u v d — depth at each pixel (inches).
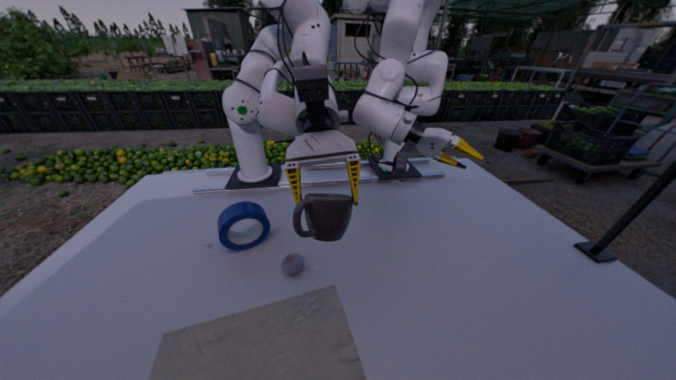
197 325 15.58
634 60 237.22
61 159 85.88
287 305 16.98
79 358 13.76
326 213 9.74
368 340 15.11
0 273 48.94
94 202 71.88
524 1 417.42
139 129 130.91
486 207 28.40
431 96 27.67
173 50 255.17
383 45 21.14
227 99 22.39
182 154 89.35
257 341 14.85
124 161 87.01
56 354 13.90
